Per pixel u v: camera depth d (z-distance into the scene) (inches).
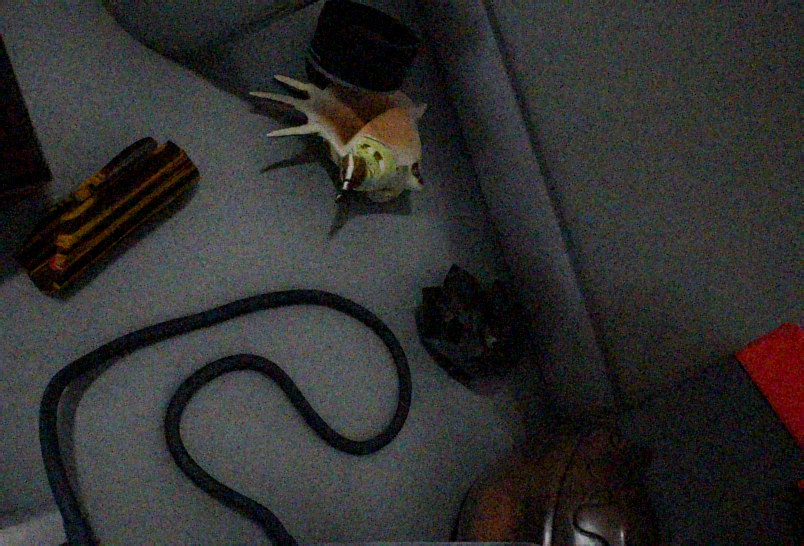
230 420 18.37
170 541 16.90
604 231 23.60
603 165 23.10
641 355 23.88
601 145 22.97
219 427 18.16
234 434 18.37
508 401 24.43
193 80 19.26
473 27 23.93
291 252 20.28
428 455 22.01
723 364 2.52
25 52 16.62
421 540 21.33
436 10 24.52
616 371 24.51
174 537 16.98
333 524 19.65
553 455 19.73
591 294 24.37
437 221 23.80
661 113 21.69
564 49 22.87
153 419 17.17
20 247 15.93
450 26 24.38
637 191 22.68
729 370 2.48
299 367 19.84
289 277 20.11
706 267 22.03
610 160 22.93
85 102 17.36
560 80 23.20
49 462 12.80
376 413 21.12
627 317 23.85
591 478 19.08
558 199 24.23
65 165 16.84
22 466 15.21
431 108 24.49
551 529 18.72
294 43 21.48
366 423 20.85
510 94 23.80
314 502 19.42
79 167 17.04
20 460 15.21
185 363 17.90
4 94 13.13
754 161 20.53
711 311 22.25
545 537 18.68
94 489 16.06
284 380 19.17
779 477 2.06
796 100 19.51
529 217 24.48
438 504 21.94
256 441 18.70
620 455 19.60
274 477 18.84
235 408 18.51
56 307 16.22
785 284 20.83
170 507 17.05
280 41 21.19
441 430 22.48
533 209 24.33
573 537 18.50
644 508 18.49
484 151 24.82
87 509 15.88
